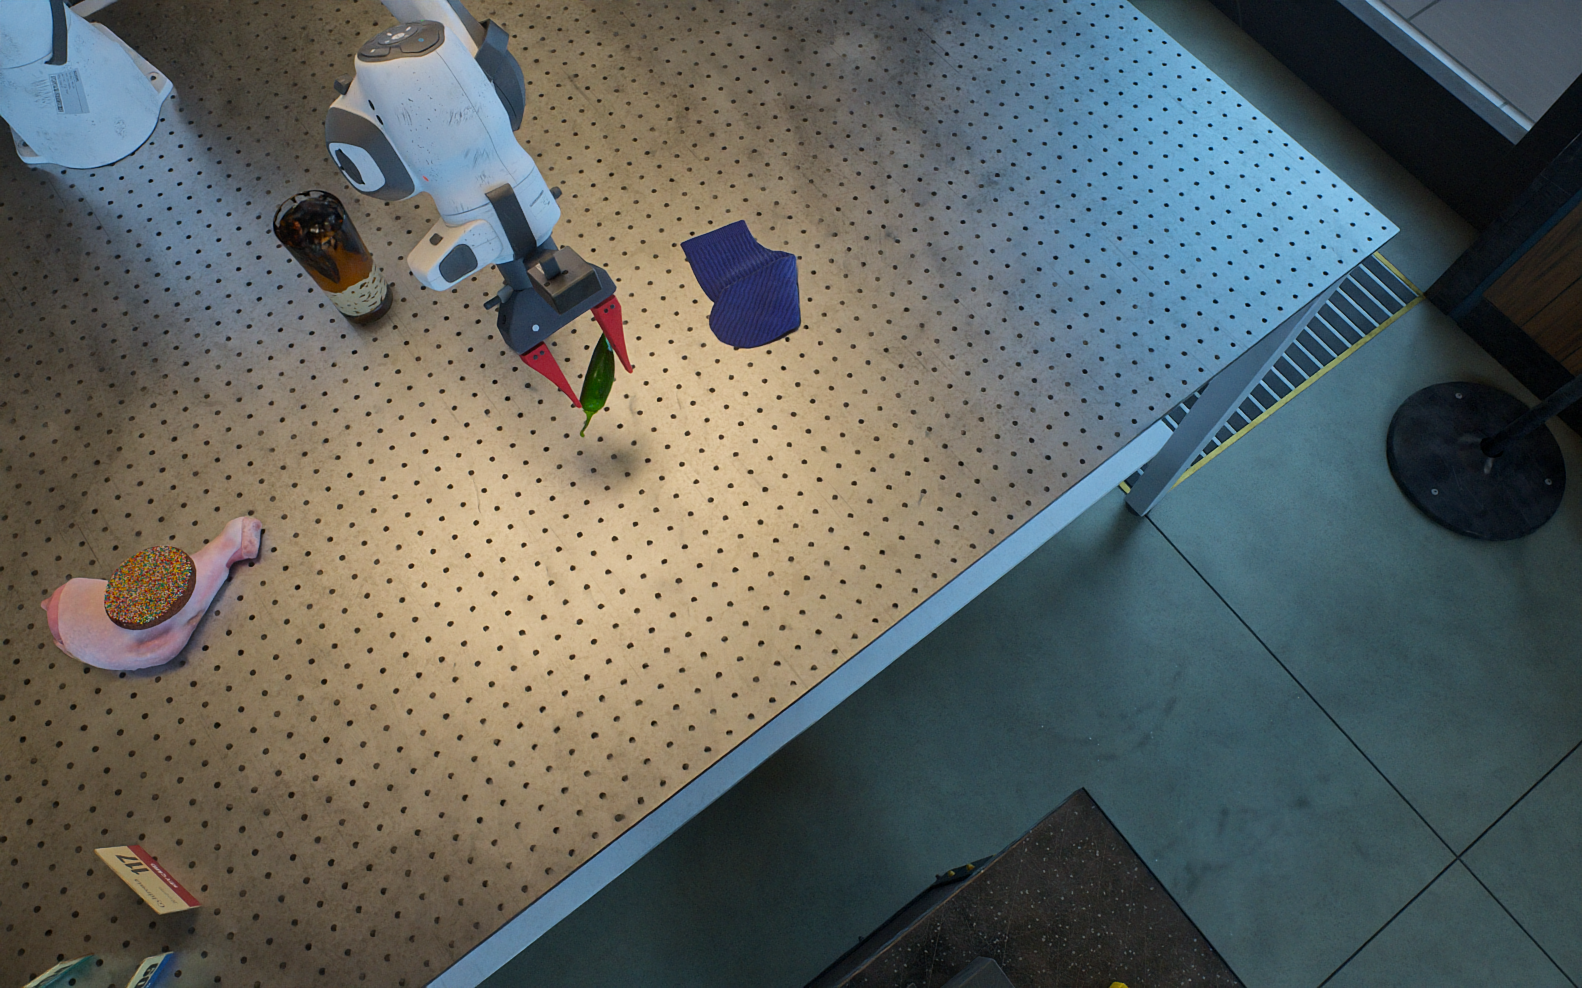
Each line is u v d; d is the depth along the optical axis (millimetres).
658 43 1311
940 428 1114
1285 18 2339
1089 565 1977
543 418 1119
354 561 1061
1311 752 1848
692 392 1130
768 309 1154
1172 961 854
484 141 826
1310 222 1211
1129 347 1150
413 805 973
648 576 1054
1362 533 2000
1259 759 1844
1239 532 2001
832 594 1047
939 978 850
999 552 1739
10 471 1098
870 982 849
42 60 1125
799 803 1819
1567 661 1907
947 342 1152
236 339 1156
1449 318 2175
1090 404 1124
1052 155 1246
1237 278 1183
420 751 991
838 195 1225
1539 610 1943
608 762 987
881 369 1140
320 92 1284
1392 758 1844
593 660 1023
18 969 921
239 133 1261
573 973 1720
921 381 1135
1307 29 2309
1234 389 1535
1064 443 1113
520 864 954
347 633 1033
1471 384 2097
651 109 1272
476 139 821
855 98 1278
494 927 934
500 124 836
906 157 1245
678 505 1082
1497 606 1946
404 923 935
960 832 1801
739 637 1031
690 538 1069
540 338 936
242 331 1160
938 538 1069
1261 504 2022
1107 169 1239
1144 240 1202
